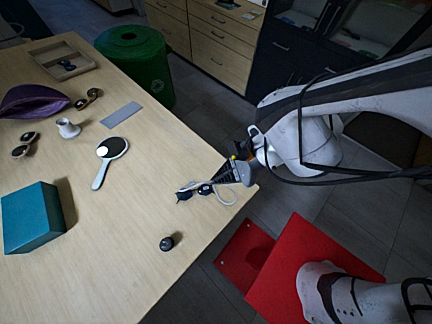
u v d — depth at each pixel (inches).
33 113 26.36
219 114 77.28
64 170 22.35
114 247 18.18
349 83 6.06
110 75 33.17
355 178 6.62
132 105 29.22
